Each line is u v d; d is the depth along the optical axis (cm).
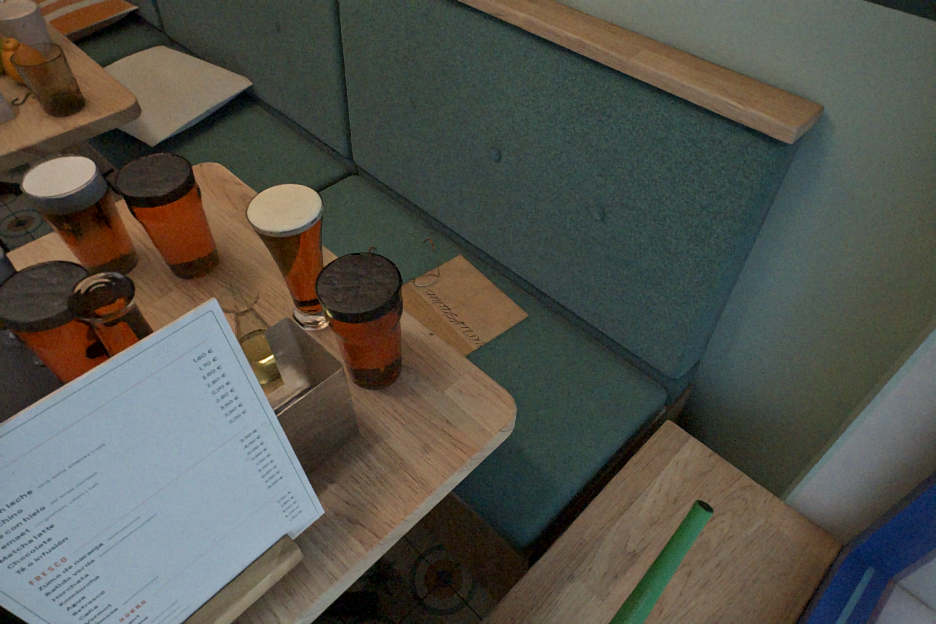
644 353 107.0
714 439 121.6
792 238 86.3
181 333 42.7
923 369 66.8
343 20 122.0
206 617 56.0
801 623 79.9
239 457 51.9
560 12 90.1
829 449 82.1
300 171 147.8
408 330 80.6
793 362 97.7
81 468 41.9
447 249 130.3
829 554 88.6
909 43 65.0
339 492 66.2
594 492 103.3
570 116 93.7
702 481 95.7
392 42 114.7
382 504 65.3
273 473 55.8
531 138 101.5
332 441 67.4
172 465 47.2
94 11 185.4
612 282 104.2
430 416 72.2
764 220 85.4
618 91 85.8
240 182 100.7
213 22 161.4
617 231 98.0
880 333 84.7
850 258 81.9
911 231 74.7
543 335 115.2
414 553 136.7
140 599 51.0
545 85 94.2
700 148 81.2
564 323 117.1
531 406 105.2
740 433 115.3
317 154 152.2
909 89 67.1
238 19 151.4
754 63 77.2
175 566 52.2
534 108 98.0
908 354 72.1
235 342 46.3
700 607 84.1
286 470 56.9
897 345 83.9
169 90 152.5
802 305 90.9
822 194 79.9
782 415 105.4
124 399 41.9
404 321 81.5
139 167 78.1
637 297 101.8
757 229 85.3
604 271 104.3
